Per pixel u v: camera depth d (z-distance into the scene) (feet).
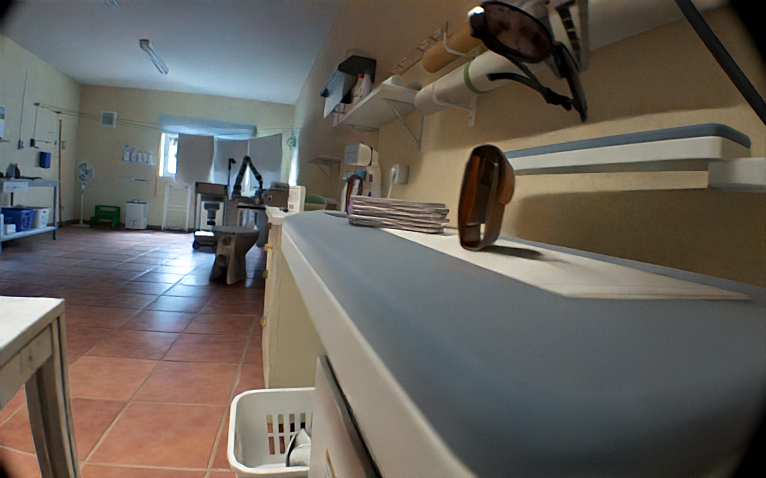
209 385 5.717
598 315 0.495
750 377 0.303
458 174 3.942
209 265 14.660
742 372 0.308
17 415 4.044
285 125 24.689
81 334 6.833
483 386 0.282
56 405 1.266
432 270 0.738
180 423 4.645
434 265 0.806
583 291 0.627
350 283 0.641
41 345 1.152
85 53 16.118
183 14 12.164
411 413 0.366
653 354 0.350
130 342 6.840
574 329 0.421
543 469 0.232
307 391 4.243
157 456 3.956
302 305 4.373
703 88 1.638
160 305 9.218
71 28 13.108
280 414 4.461
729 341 0.403
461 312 0.452
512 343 0.358
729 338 0.416
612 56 2.177
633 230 2.025
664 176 1.855
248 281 12.722
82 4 11.132
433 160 4.524
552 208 2.650
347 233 1.378
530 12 0.974
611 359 0.331
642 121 1.985
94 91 22.052
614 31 1.853
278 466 4.094
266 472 2.844
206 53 16.005
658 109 1.888
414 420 0.357
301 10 11.595
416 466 0.342
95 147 22.492
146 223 23.393
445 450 0.303
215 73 18.913
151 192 23.538
